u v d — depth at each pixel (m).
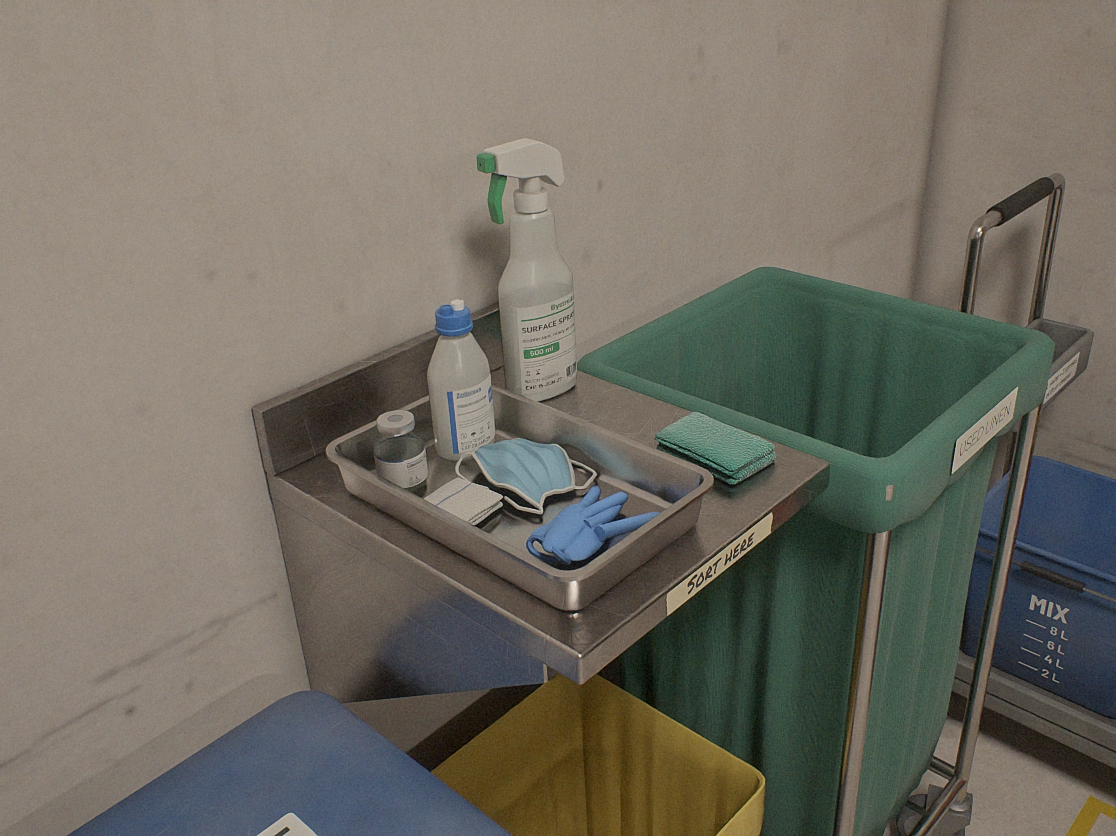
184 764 0.923
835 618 1.101
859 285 1.818
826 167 1.613
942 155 1.855
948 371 1.286
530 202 1.012
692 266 1.426
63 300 0.811
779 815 1.297
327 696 0.999
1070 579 1.571
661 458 0.902
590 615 0.790
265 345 0.959
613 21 1.170
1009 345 1.226
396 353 1.057
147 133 0.820
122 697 0.958
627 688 1.406
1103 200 1.699
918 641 1.233
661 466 0.904
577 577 0.759
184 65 0.826
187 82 0.832
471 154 1.074
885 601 1.152
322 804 0.871
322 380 1.007
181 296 0.883
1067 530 1.839
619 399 1.096
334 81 0.930
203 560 0.979
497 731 1.284
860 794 1.280
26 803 0.918
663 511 0.828
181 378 0.906
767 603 1.164
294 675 1.108
